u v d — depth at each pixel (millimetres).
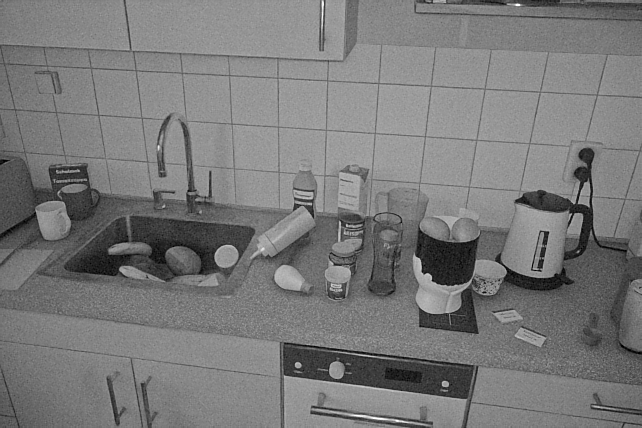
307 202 1590
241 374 1313
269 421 1368
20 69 1667
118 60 1603
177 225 1675
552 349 1132
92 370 1392
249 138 1644
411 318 1222
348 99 1542
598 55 1386
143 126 1684
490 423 1252
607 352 1127
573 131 1479
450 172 1587
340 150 1613
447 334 1171
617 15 1163
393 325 1197
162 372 1354
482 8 1200
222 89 1590
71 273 1362
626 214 1556
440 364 1188
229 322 1196
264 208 1732
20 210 1589
